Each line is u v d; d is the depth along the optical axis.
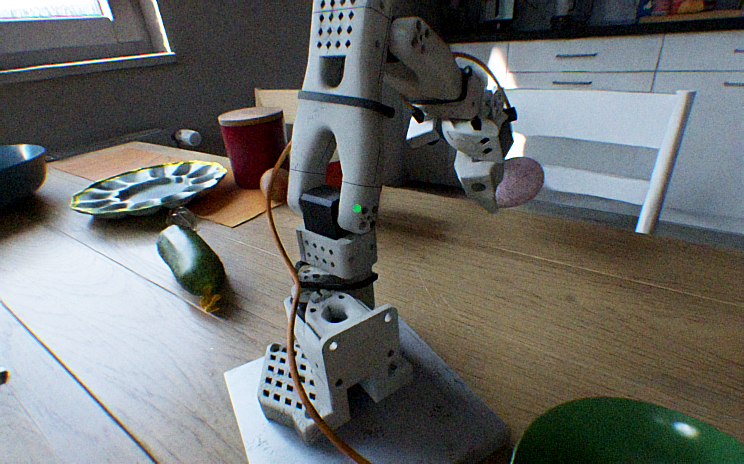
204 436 0.277
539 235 0.487
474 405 0.264
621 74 1.797
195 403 0.303
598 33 1.751
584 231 0.487
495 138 0.371
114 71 1.218
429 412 0.262
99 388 0.324
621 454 0.224
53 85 1.107
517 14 2.283
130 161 0.944
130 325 0.394
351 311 0.248
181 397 0.309
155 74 1.314
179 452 0.268
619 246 0.451
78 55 1.218
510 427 0.265
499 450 0.252
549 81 1.979
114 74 1.220
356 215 0.246
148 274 0.478
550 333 0.339
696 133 1.731
